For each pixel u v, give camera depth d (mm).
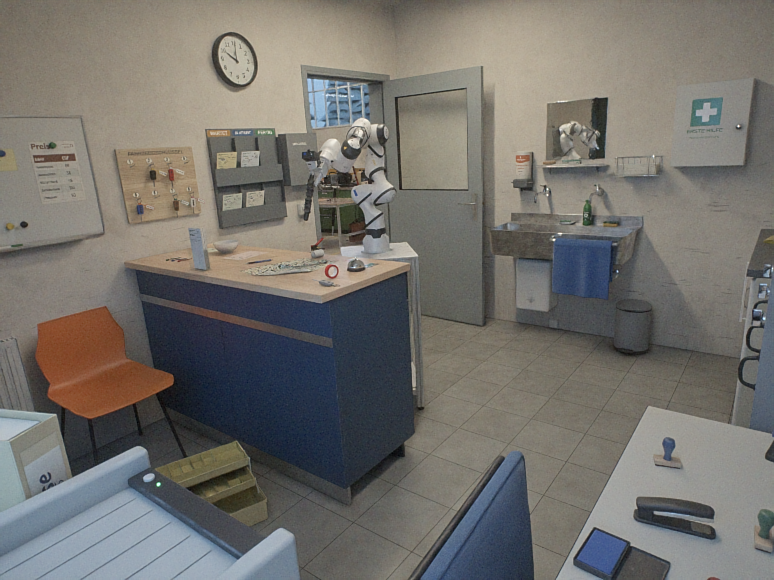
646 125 3548
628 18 3456
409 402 2594
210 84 3183
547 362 3666
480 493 1009
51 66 2501
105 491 776
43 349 2519
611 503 1151
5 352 2408
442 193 4372
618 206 3785
